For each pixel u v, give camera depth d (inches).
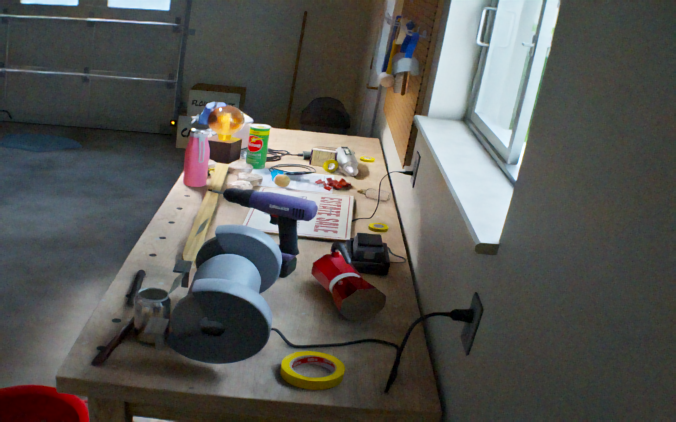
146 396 50.24
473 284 51.62
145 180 187.26
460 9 77.09
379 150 119.54
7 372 98.61
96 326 56.98
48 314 116.44
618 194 29.82
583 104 35.18
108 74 222.49
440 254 64.61
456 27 78.00
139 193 177.44
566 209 35.76
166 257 71.29
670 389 22.66
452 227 61.48
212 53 221.95
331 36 219.98
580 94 35.74
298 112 230.77
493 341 44.35
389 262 72.08
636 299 26.62
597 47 33.95
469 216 51.22
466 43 78.81
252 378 52.76
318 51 222.07
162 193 179.24
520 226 42.92
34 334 109.80
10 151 199.09
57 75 222.21
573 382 30.99
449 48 79.07
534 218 40.56
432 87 82.14
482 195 56.30
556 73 39.84
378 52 170.19
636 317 26.33
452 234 61.06
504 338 42.27
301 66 224.15
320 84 226.77
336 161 104.44
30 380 97.72
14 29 215.25
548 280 36.71
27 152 199.78
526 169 43.35
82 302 122.03
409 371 56.07
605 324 28.97
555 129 39.00
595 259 31.22
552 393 33.14
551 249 37.04
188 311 50.58
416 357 58.25
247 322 50.29
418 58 89.69
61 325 113.71
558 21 40.28
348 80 226.26
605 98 32.43
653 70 27.62
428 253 70.21
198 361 54.08
